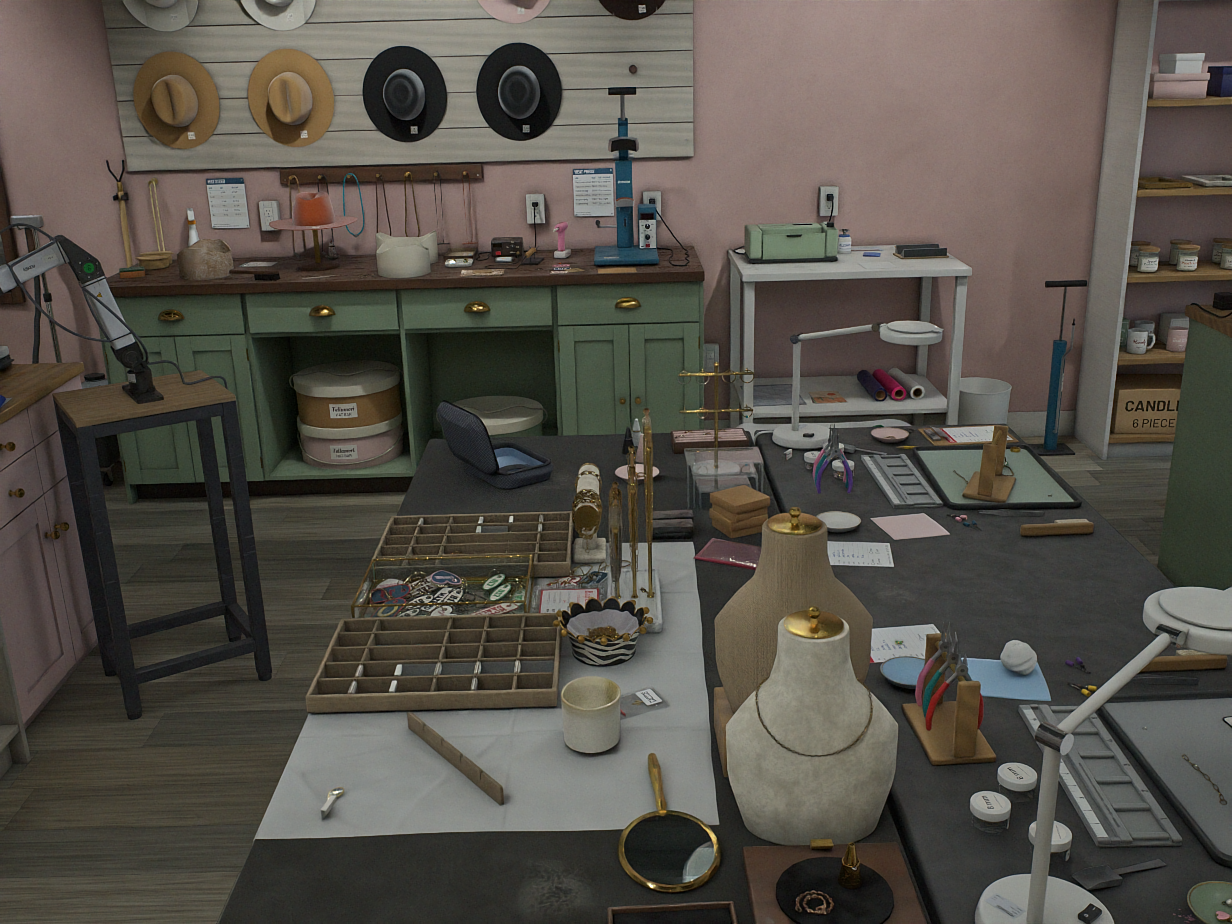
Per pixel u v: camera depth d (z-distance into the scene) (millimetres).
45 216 5247
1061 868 1356
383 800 1510
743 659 1520
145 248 5298
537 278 4740
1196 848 1383
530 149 5159
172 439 4974
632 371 4895
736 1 4995
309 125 5111
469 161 5172
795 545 1479
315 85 5056
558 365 4903
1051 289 5407
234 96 5074
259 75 5040
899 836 1469
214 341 4834
